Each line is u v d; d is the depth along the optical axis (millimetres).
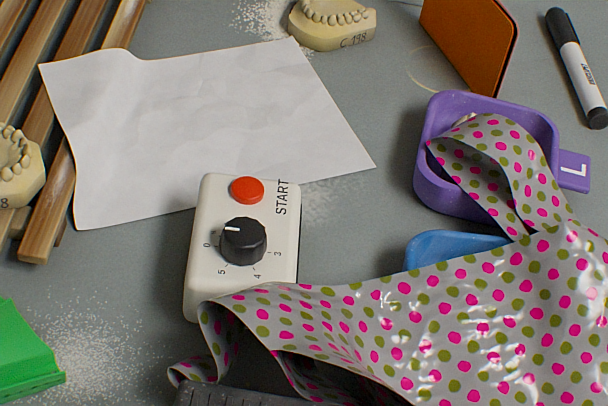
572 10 883
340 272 643
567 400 566
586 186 686
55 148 685
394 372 564
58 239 622
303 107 744
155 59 761
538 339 580
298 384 516
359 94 763
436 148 683
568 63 808
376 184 701
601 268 589
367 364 550
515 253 602
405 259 620
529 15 867
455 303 586
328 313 553
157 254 634
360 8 799
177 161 690
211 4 817
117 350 581
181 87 742
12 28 737
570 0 894
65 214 631
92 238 635
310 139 721
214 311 542
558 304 583
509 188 668
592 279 586
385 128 741
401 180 707
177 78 748
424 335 577
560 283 586
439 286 591
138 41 773
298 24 790
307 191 688
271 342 503
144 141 699
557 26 835
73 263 620
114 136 694
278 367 588
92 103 687
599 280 586
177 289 617
